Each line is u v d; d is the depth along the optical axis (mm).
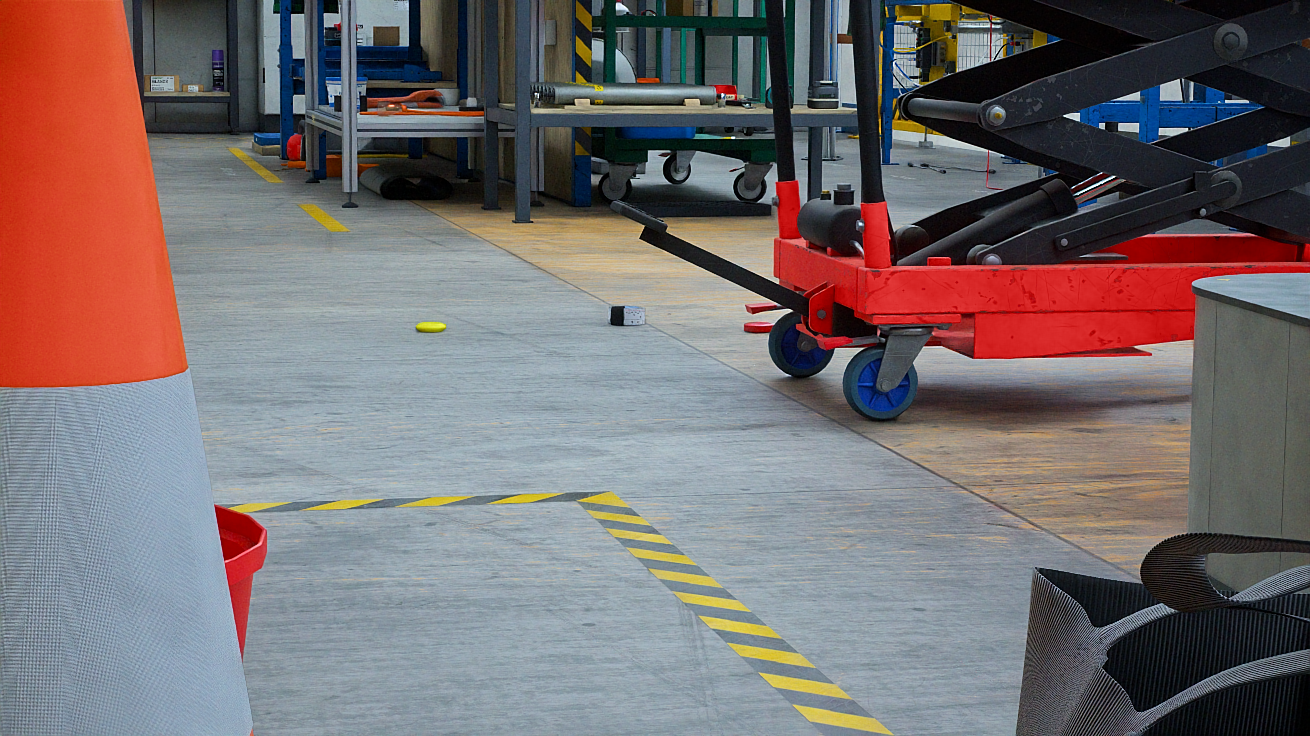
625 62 8556
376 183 7645
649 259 5645
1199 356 2120
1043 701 1207
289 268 5367
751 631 2153
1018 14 3692
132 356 787
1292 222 3442
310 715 1882
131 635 782
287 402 3450
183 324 4343
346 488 2810
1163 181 3398
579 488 2821
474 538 2540
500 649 2086
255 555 1265
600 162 8929
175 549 796
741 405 3456
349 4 7124
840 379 3722
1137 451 3102
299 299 4757
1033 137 3354
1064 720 1126
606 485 2841
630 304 4716
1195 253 3841
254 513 2661
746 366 3858
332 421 3287
